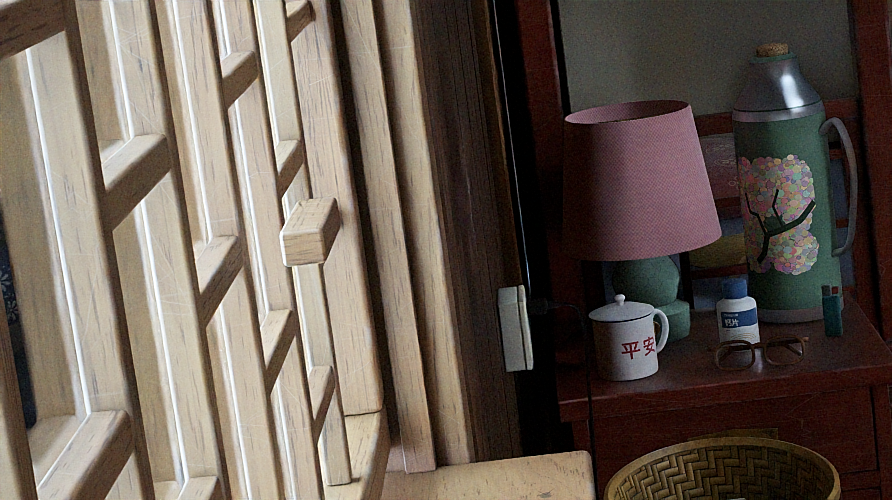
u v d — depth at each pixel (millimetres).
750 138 2925
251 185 907
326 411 994
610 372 2793
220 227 791
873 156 3110
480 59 2930
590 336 3044
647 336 2786
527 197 4688
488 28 2923
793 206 2923
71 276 556
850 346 2811
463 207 1944
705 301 3338
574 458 1192
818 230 2938
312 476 933
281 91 1016
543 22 3085
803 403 2739
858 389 2733
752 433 2749
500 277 2801
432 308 1196
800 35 4490
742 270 3173
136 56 661
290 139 1021
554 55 3096
